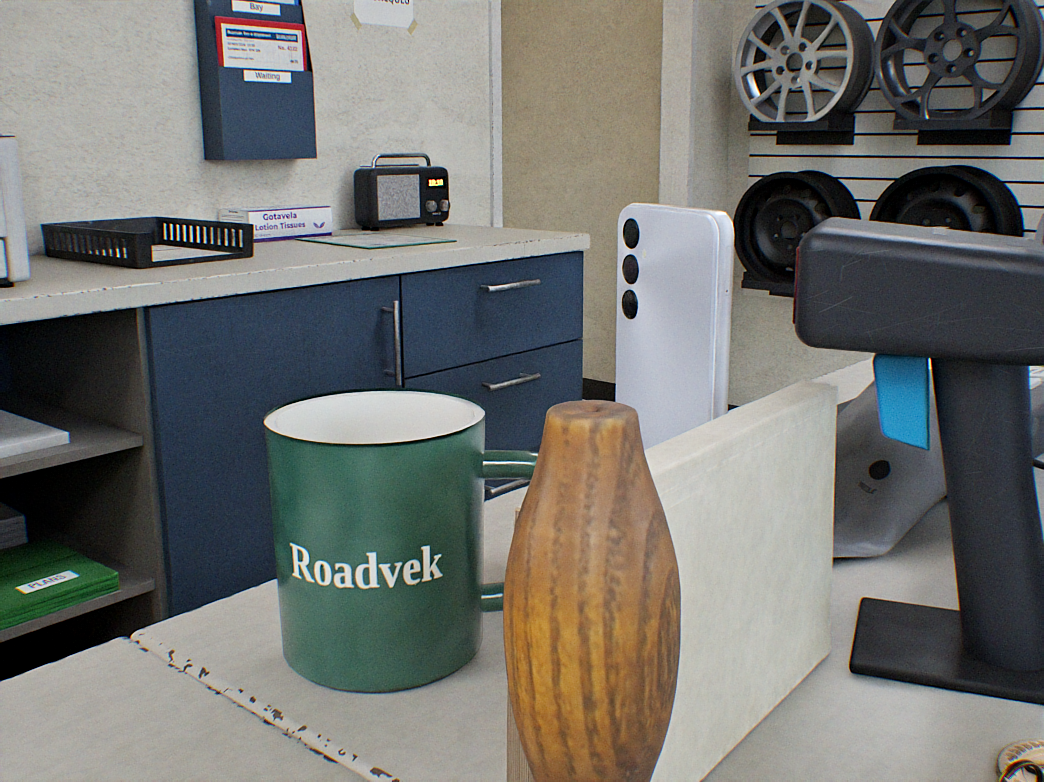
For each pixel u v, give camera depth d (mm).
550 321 2498
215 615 443
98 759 341
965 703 373
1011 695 373
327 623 374
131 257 1877
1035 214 3350
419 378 2198
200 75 2325
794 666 381
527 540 145
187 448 1804
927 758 340
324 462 359
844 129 3630
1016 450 375
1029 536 380
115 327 1774
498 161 3074
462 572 385
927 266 354
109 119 2190
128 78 2209
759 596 351
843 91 3486
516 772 278
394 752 344
